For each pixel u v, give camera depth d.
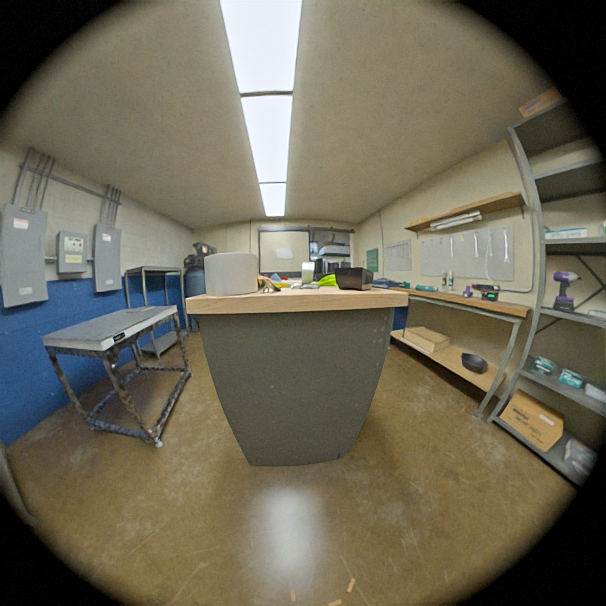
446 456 0.282
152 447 0.415
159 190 1.203
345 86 0.301
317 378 0.393
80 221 0.464
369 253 2.839
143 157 0.601
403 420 0.665
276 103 0.458
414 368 1.212
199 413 0.818
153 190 1.148
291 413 0.415
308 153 1.076
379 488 0.293
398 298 0.346
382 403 0.885
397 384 1.054
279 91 0.361
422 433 0.505
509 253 0.363
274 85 0.315
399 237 1.878
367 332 0.378
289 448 0.463
